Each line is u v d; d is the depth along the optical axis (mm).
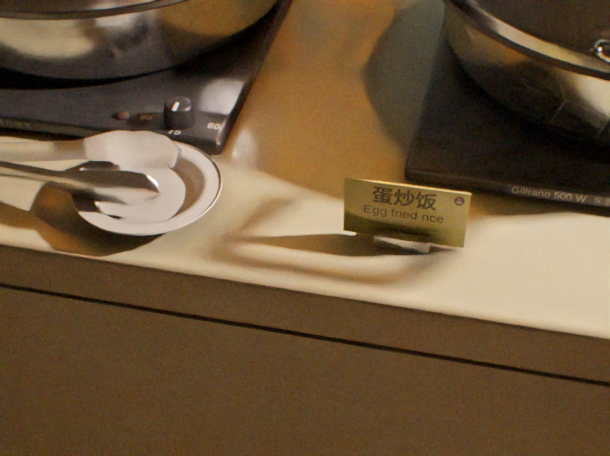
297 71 937
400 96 905
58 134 877
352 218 765
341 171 832
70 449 956
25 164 848
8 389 913
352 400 809
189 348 813
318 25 993
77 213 802
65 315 822
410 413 803
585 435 772
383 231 762
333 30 986
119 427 912
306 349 781
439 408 791
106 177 764
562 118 803
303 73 934
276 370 806
